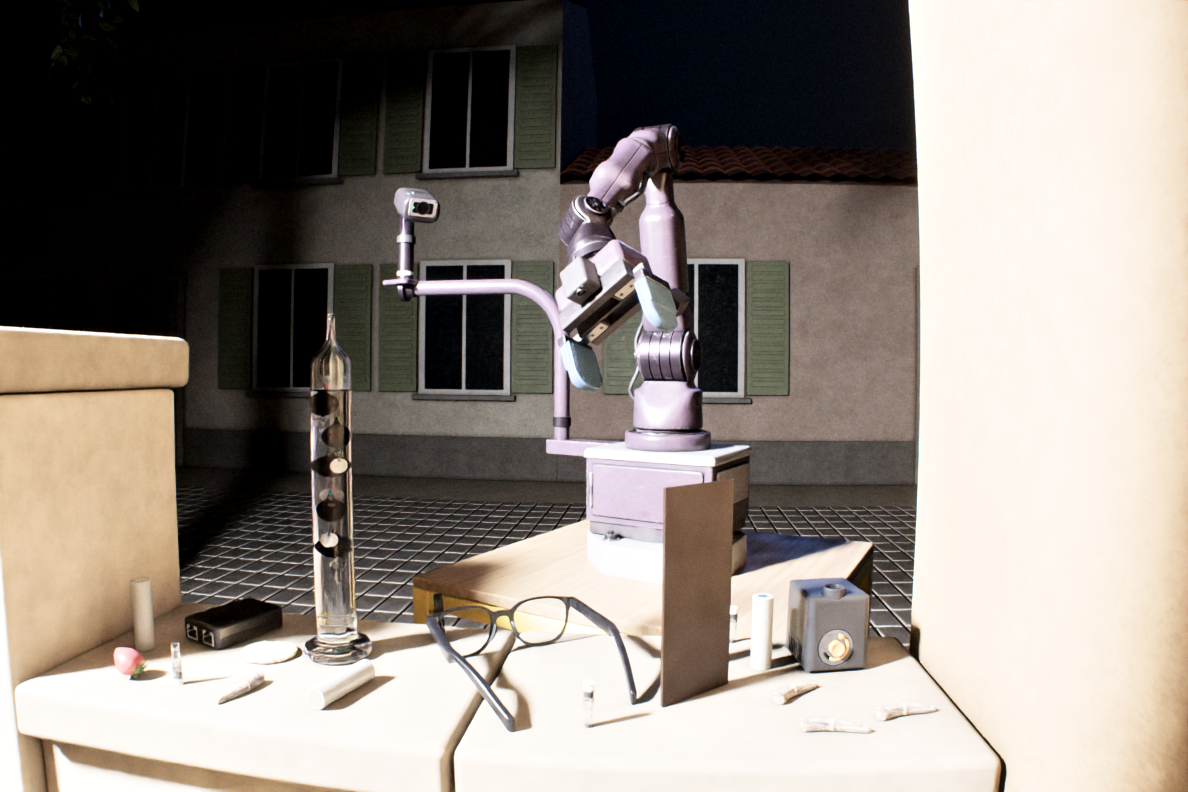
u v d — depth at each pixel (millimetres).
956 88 559
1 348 506
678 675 552
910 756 454
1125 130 336
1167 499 305
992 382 506
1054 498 412
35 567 536
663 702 543
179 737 485
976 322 535
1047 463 423
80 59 2724
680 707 543
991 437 506
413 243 1278
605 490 1074
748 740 488
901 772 446
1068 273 399
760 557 1132
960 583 552
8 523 510
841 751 467
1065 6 384
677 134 1031
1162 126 306
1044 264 428
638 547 1015
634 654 652
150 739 487
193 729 484
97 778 518
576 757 467
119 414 648
